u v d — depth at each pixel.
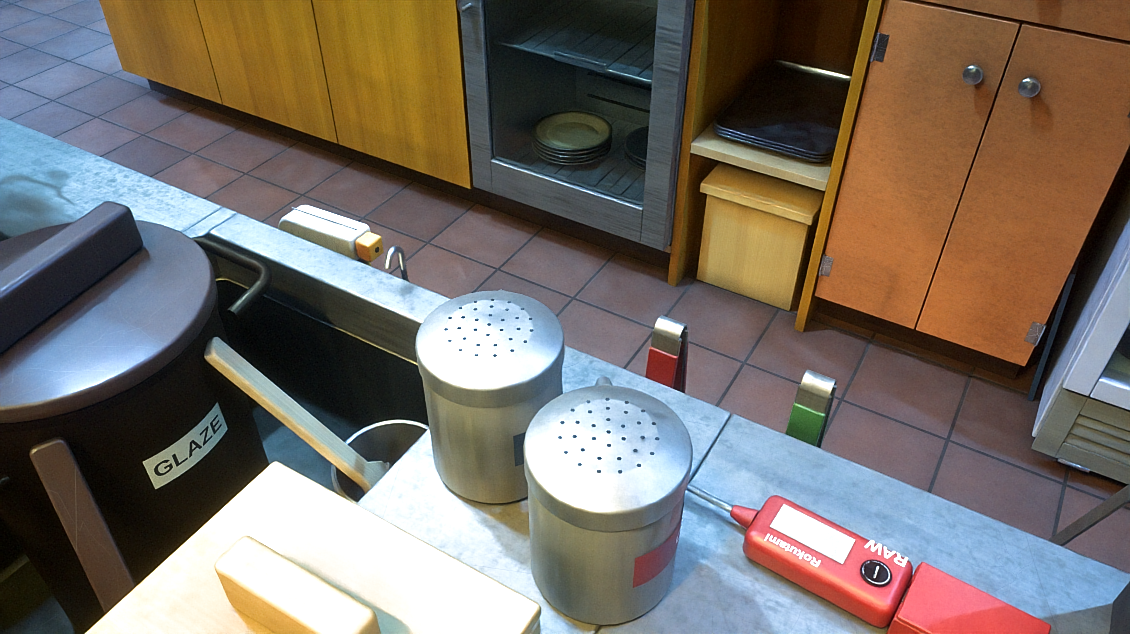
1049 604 0.405
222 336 0.488
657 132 1.715
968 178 1.489
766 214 1.788
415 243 2.082
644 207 1.838
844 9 1.864
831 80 1.901
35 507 0.446
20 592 0.565
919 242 1.601
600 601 0.381
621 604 0.384
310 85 2.186
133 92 2.666
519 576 0.415
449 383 0.392
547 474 0.351
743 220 1.826
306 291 0.603
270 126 2.477
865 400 1.698
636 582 0.375
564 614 0.400
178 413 0.451
